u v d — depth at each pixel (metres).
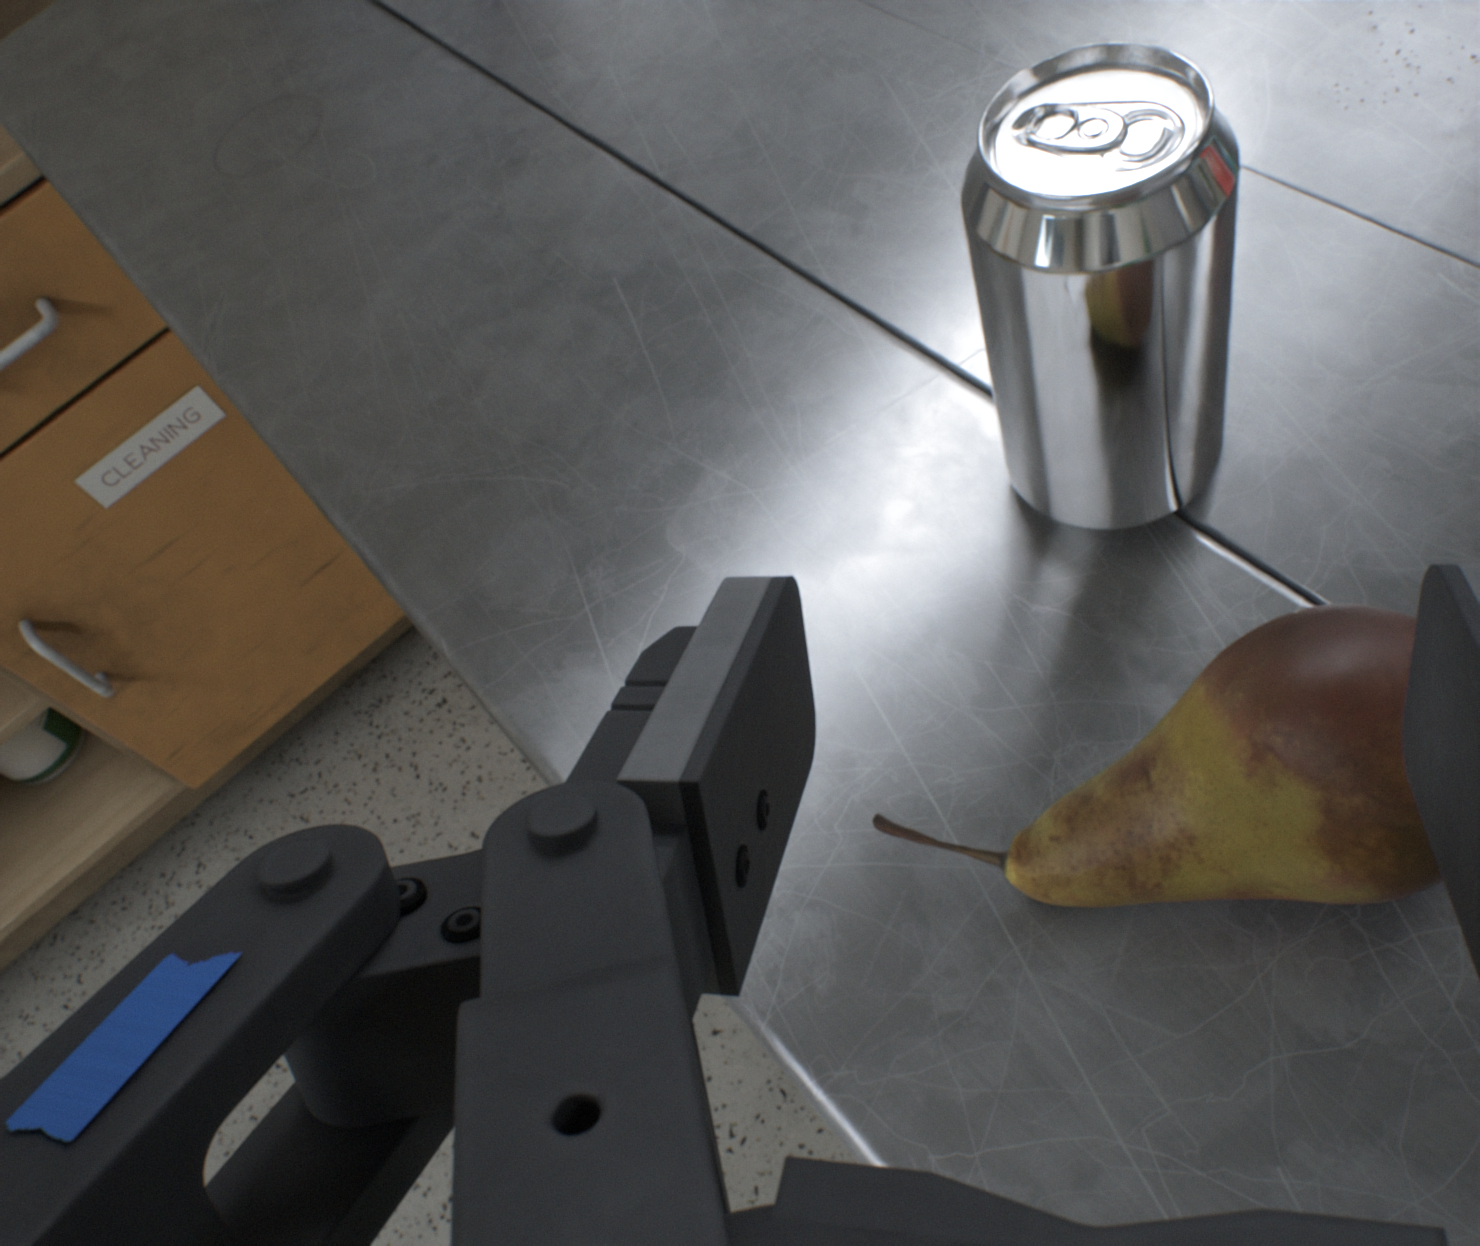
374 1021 0.088
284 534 1.409
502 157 0.571
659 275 0.499
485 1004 0.068
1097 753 0.346
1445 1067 0.284
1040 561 0.382
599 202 0.534
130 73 0.717
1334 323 0.397
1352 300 0.399
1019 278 0.299
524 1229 0.055
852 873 0.348
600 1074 0.062
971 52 0.515
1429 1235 0.057
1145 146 0.287
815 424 0.436
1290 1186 0.281
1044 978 0.319
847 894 0.345
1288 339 0.398
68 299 1.123
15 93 0.746
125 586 1.322
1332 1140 0.283
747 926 0.107
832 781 0.364
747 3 0.579
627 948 0.077
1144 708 0.349
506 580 0.439
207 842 1.592
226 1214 0.088
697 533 0.426
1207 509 0.375
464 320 0.519
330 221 0.584
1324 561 0.356
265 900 0.087
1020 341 0.319
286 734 1.647
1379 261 0.404
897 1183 0.063
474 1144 0.060
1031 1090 0.306
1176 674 0.351
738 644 0.111
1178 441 0.343
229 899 0.087
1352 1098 0.286
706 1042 1.280
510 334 0.506
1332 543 0.358
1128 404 0.325
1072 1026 0.311
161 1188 0.072
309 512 1.413
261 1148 0.093
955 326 0.441
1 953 1.565
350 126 0.621
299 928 0.084
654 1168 0.057
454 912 0.090
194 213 0.621
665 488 0.440
